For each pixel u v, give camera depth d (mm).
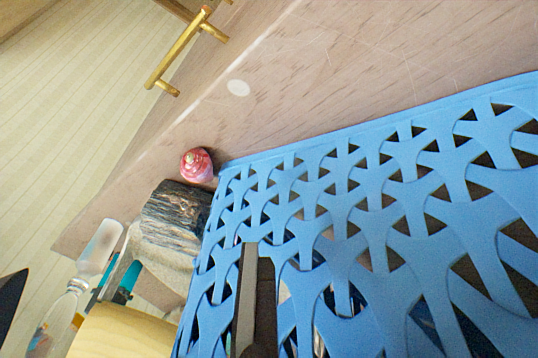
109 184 344
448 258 119
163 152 262
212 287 204
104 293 348
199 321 168
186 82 441
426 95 166
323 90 182
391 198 221
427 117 162
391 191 147
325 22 158
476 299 113
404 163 152
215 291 171
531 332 107
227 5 693
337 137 191
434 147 184
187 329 170
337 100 183
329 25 158
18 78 783
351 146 201
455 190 130
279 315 143
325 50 166
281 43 171
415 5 141
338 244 144
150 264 398
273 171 207
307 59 173
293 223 168
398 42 153
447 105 158
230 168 235
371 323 124
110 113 859
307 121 198
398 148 160
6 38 813
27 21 861
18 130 720
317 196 170
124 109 887
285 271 153
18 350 602
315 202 169
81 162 748
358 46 160
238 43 289
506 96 143
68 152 746
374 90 172
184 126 234
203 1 1207
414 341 117
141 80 970
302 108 193
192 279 192
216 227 202
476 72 151
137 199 329
